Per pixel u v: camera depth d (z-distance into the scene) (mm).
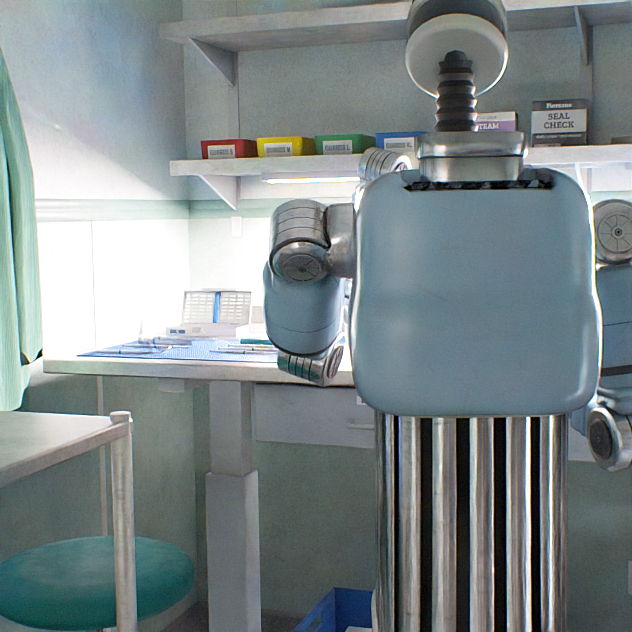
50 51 2237
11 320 1988
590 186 2501
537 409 1225
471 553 1256
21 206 1999
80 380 2368
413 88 2629
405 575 1278
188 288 2880
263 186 2788
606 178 2493
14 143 1977
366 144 2498
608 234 1438
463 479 1271
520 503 1251
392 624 1308
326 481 2803
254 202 2793
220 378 1996
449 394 1216
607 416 1466
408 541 1272
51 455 1123
